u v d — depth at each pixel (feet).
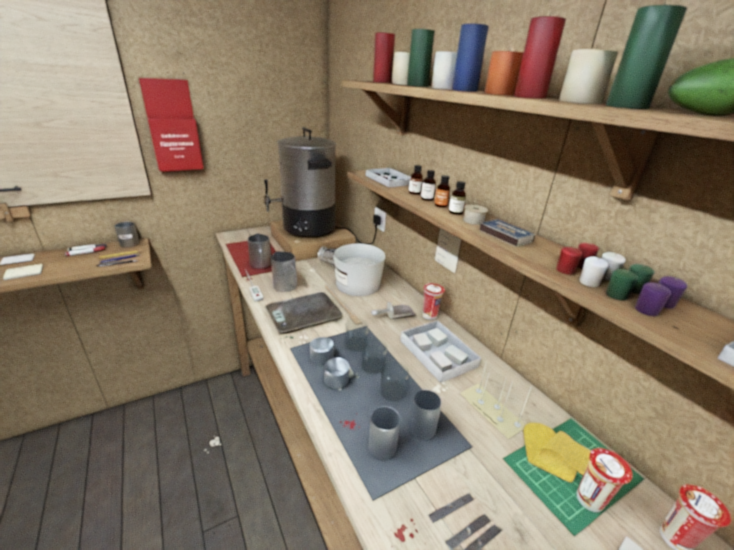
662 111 1.803
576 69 2.064
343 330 3.880
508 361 3.555
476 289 3.748
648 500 2.457
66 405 5.994
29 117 4.224
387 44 3.560
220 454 5.763
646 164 2.241
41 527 4.743
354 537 4.187
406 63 3.413
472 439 2.796
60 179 4.602
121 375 6.222
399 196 3.704
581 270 2.453
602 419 2.819
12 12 3.822
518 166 3.033
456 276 3.980
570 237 2.759
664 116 1.577
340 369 3.309
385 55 3.603
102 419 6.201
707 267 2.081
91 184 4.778
